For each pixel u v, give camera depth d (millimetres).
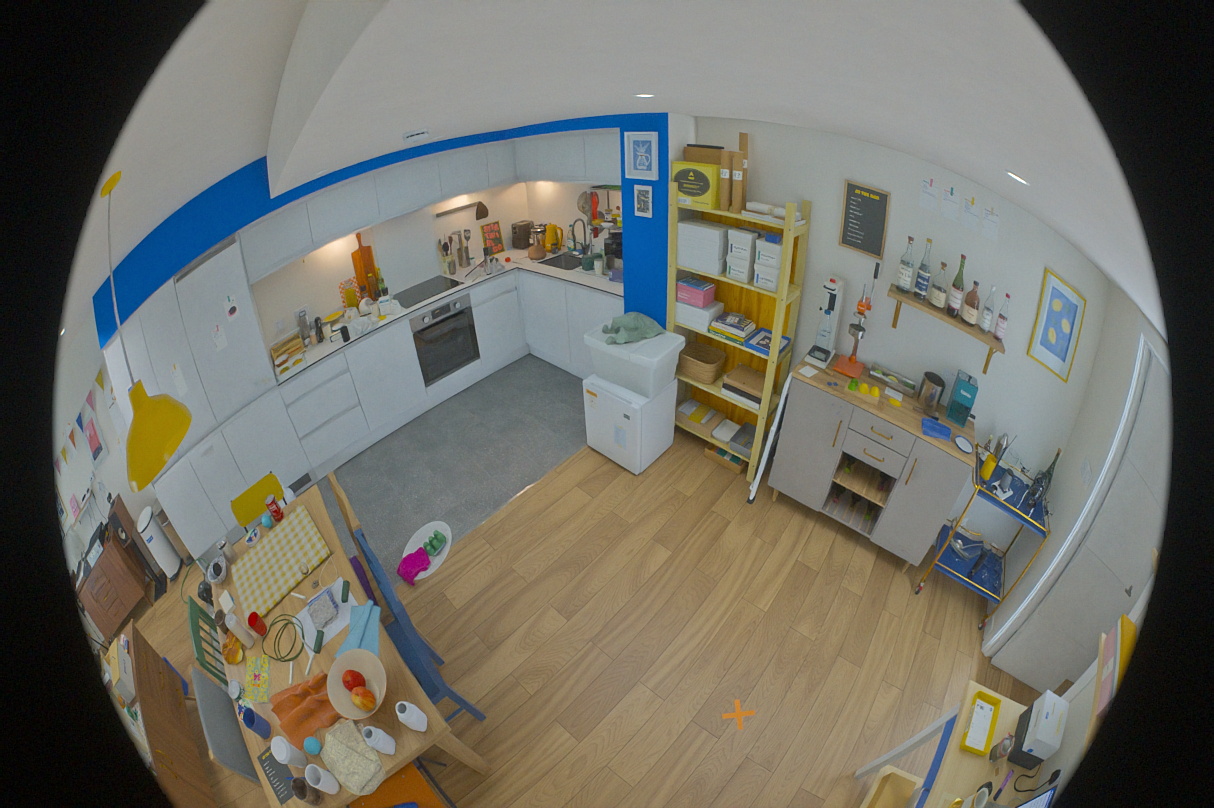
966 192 1241
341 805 661
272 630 1072
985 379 1562
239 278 1751
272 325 2527
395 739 881
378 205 2641
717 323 2457
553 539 2450
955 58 151
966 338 1582
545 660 1854
